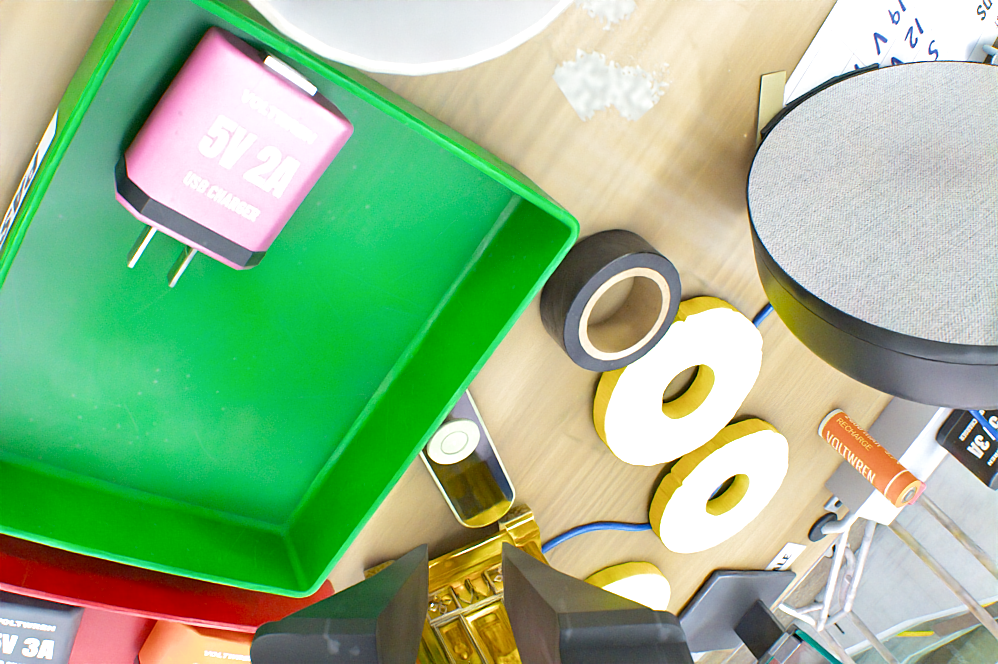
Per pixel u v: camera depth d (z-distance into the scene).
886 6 0.293
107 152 0.202
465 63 0.143
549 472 0.354
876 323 0.217
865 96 0.288
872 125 0.275
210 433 0.264
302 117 0.193
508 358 0.308
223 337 0.248
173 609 0.262
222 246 0.201
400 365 0.282
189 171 0.188
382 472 0.272
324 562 0.279
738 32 0.272
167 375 0.246
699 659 0.536
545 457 0.348
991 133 0.252
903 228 0.237
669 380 0.335
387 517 0.327
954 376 0.211
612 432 0.338
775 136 0.288
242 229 0.202
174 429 0.257
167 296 0.232
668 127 0.282
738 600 0.496
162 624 0.287
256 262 0.213
